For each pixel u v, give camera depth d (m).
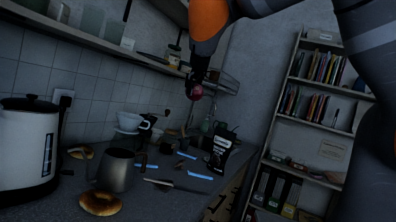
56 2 0.693
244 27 2.211
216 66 2.136
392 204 0.426
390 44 0.397
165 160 1.030
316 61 1.745
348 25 0.436
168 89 1.441
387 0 0.386
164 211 0.626
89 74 0.878
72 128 0.874
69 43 0.764
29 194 0.497
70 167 0.714
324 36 1.735
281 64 2.066
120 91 1.059
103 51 0.919
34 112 0.488
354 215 0.446
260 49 2.144
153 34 1.173
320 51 1.907
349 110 1.832
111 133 1.084
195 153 1.277
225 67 2.271
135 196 0.660
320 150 1.906
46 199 0.524
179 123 1.732
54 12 0.696
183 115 1.756
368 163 0.482
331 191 1.860
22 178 0.490
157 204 0.651
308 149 1.945
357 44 0.435
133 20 1.019
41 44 0.679
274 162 1.798
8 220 0.451
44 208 0.493
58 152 0.781
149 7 1.089
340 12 0.435
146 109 1.287
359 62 0.444
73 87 0.829
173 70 1.055
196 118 2.024
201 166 1.086
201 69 0.795
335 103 1.876
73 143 0.898
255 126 2.137
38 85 0.706
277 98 2.069
